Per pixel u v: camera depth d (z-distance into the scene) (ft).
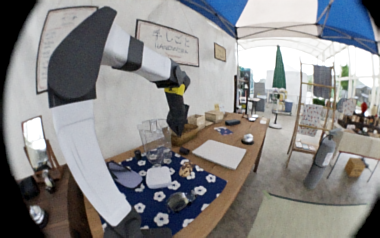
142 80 2.367
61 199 0.346
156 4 2.037
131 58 0.501
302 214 1.636
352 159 1.756
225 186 1.160
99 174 0.336
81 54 0.207
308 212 1.577
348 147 1.618
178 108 1.204
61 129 0.190
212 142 2.170
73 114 0.233
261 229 1.754
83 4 0.709
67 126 0.214
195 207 0.899
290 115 11.663
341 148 1.872
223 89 5.349
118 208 0.370
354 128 1.683
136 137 2.440
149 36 1.964
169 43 2.400
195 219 0.765
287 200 2.395
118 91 2.076
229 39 5.210
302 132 3.767
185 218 0.771
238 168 1.450
